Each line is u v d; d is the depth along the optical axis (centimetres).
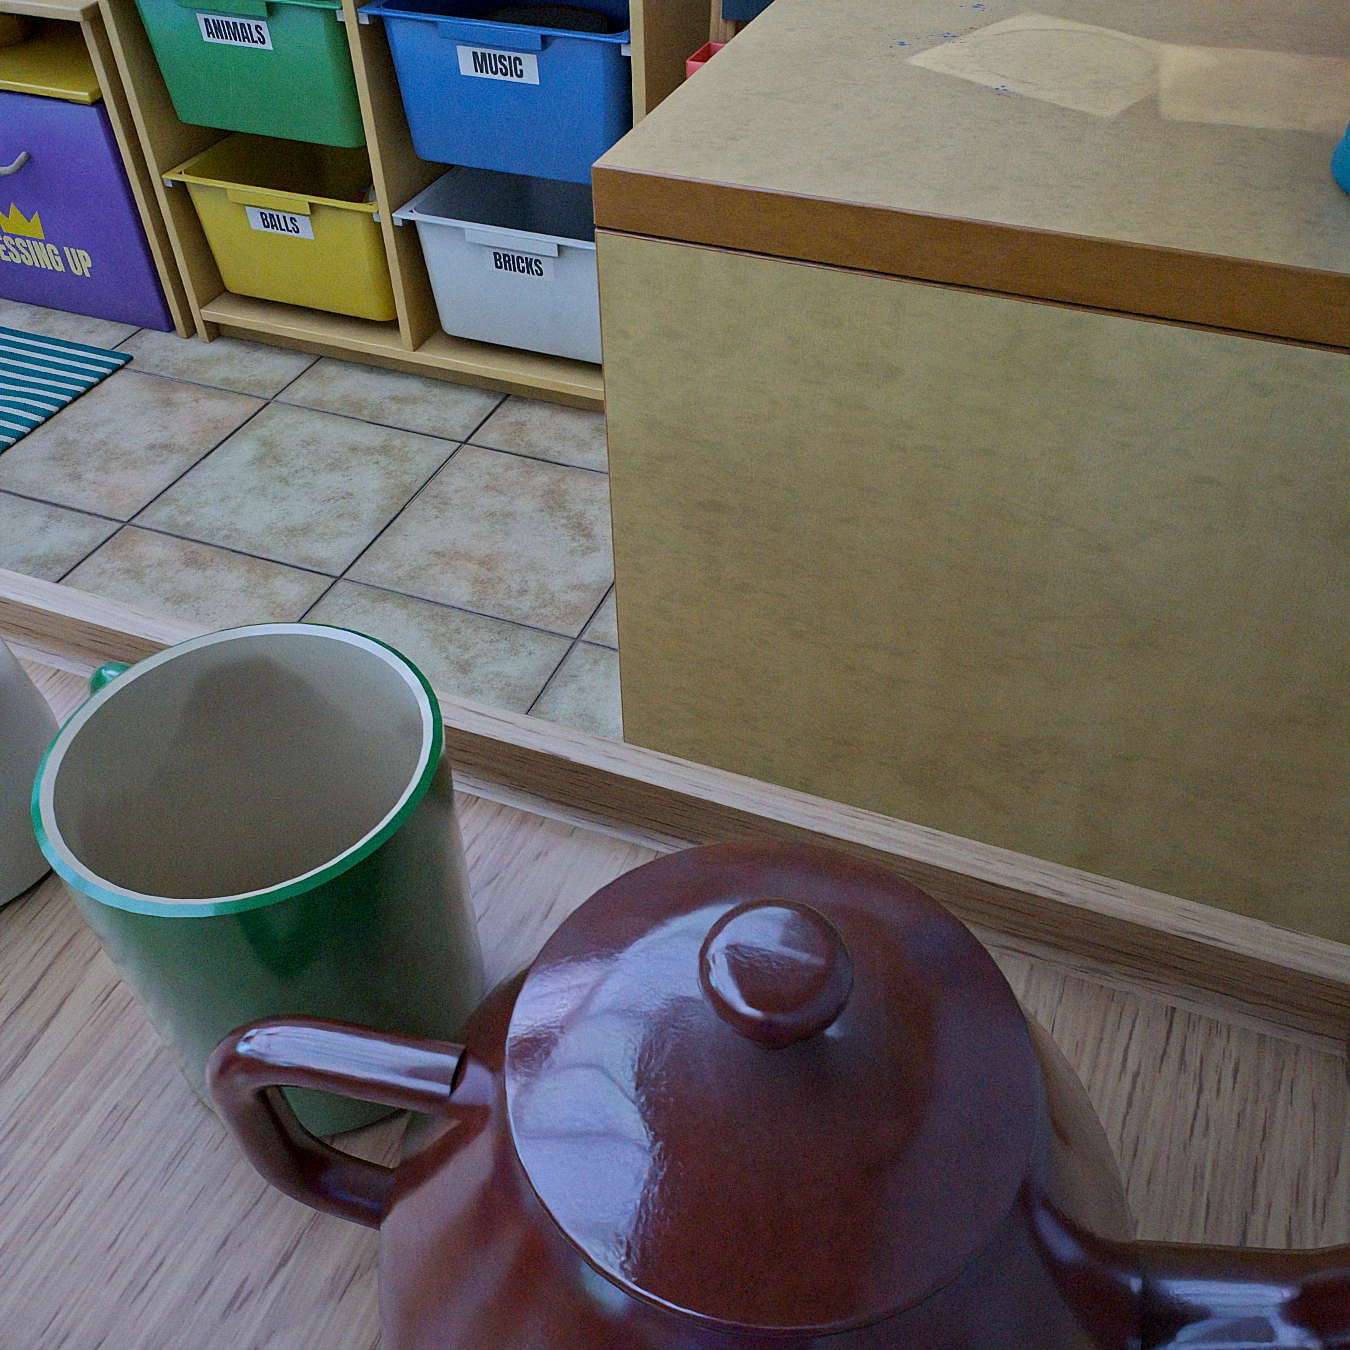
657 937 18.7
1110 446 33.7
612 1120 16.7
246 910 22.6
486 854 35.4
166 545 162.1
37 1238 27.7
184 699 28.3
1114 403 32.8
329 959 24.5
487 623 150.6
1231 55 40.0
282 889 22.8
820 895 19.3
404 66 158.2
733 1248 15.6
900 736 43.8
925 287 32.6
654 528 41.6
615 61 148.2
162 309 200.8
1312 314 29.5
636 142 34.9
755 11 140.8
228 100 171.7
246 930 23.0
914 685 42.0
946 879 32.7
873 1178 16.1
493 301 177.4
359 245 179.1
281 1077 20.6
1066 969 32.5
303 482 172.4
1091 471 34.4
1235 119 35.9
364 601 153.7
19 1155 29.1
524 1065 17.7
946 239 31.6
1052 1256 17.4
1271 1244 27.4
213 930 22.8
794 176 33.1
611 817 36.1
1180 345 31.2
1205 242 30.0
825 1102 16.7
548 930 33.5
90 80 180.1
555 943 19.2
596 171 33.9
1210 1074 30.4
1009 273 31.6
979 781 43.9
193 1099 30.1
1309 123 35.7
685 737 48.1
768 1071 16.9
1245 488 33.0
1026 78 38.6
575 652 146.6
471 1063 19.8
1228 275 29.7
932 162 33.7
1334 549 33.3
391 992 26.5
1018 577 37.6
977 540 37.2
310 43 160.8
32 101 182.2
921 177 33.0
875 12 43.6
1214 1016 31.5
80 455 177.6
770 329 35.1
